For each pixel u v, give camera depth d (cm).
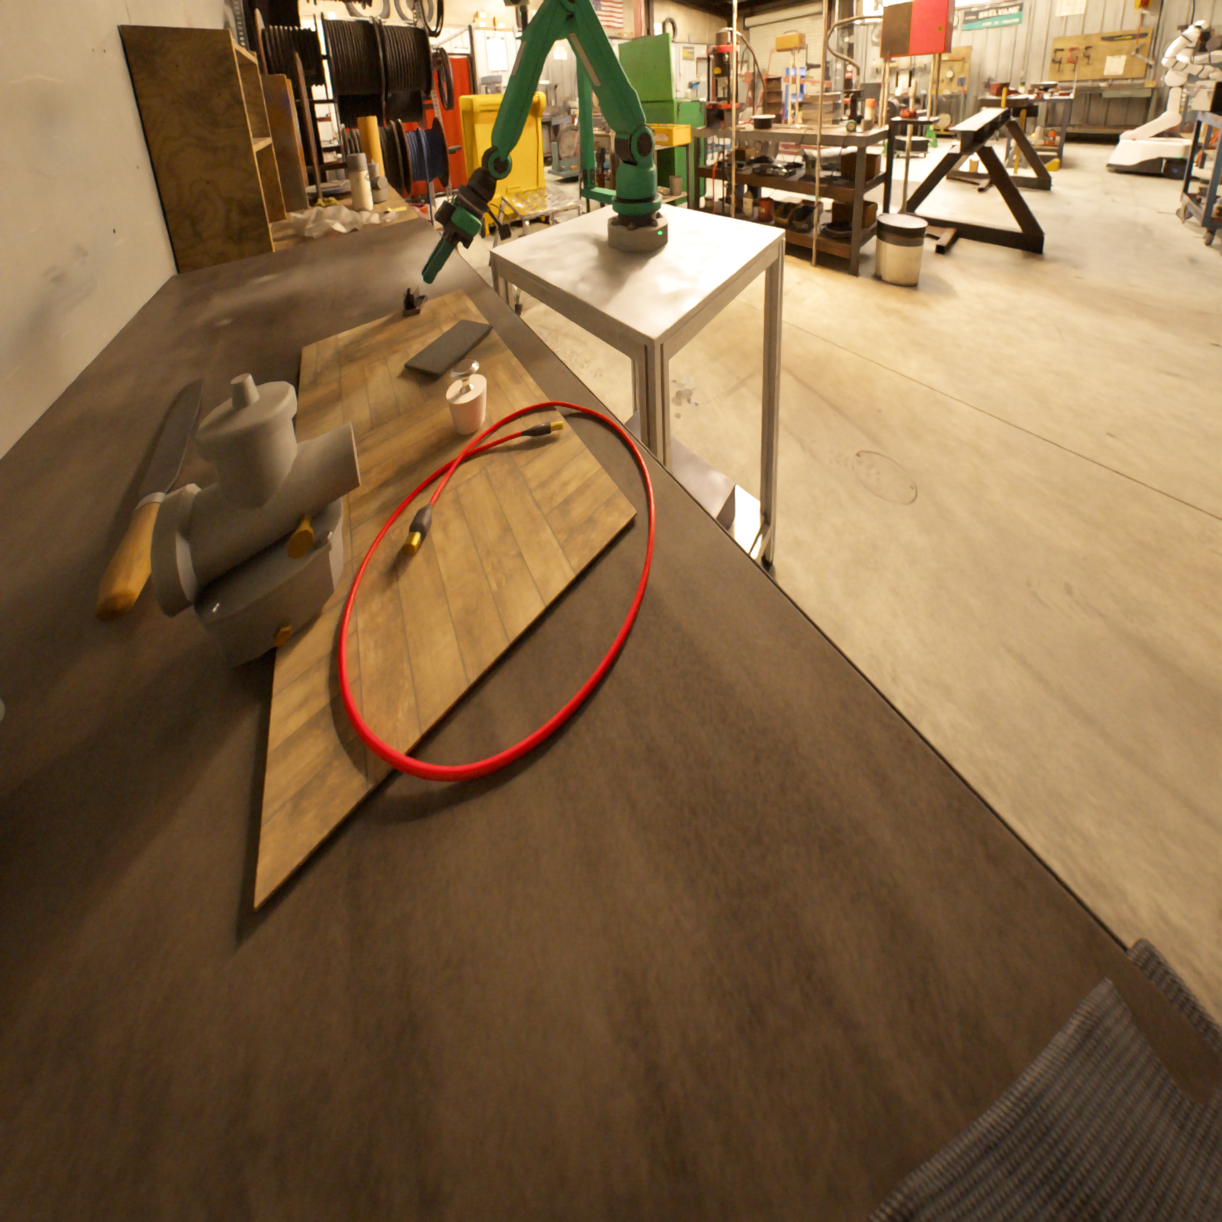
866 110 308.9
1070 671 92.3
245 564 26.3
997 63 815.0
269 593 25.1
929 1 264.6
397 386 50.4
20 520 36.7
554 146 641.0
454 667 25.0
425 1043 15.2
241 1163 13.6
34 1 61.6
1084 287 251.1
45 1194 13.4
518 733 22.5
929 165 614.9
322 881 18.6
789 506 132.1
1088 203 402.5
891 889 17.6
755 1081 14.3
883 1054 14.6
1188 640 96.0
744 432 161.4
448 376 51.7
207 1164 13.7
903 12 276.9
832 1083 14.2
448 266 88.2
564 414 45.0
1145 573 109.1
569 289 76.6
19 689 25.6
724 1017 15.3
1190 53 454.5
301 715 23.4
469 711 23.5
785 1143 13.5
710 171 378.6
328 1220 12.9
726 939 16.7
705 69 1244.6
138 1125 14.3
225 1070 15.0
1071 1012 15.1
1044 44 758.4
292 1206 13.1
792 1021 15.2
